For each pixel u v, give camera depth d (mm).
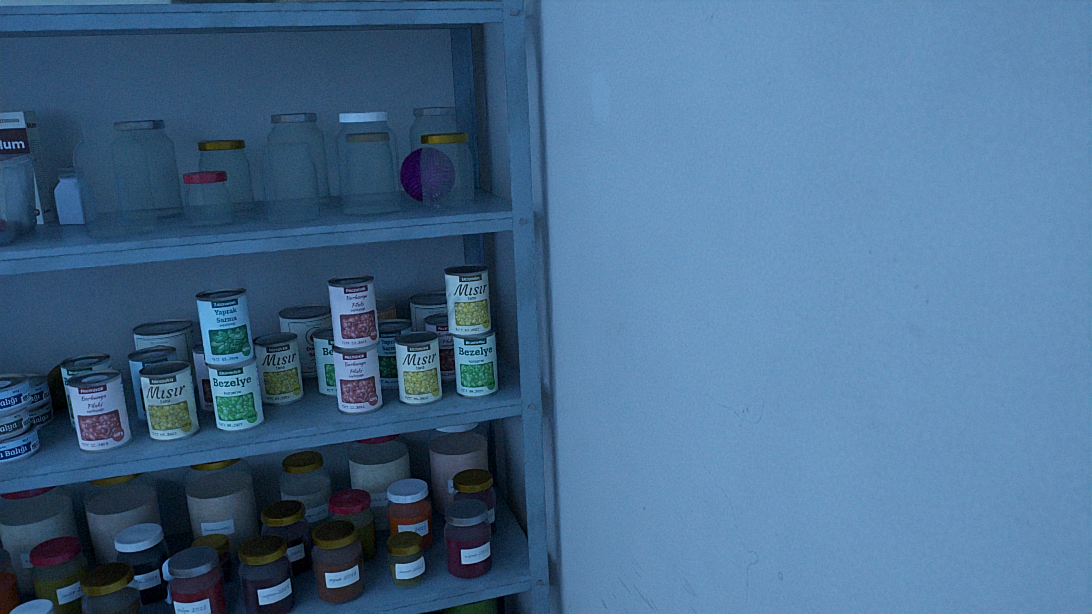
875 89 621
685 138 919
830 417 720
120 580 1369
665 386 1044
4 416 1271
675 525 1062
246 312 1356
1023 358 520
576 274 1324
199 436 1362
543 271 1496
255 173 1664
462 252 1827
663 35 942
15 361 1610
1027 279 511
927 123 575
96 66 1539
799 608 802
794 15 705
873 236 641
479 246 1823
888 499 659
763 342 811
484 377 1479
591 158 1203
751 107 785
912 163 593
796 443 776
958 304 566
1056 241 488
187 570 1393
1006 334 530
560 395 1481
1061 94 474
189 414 1356
